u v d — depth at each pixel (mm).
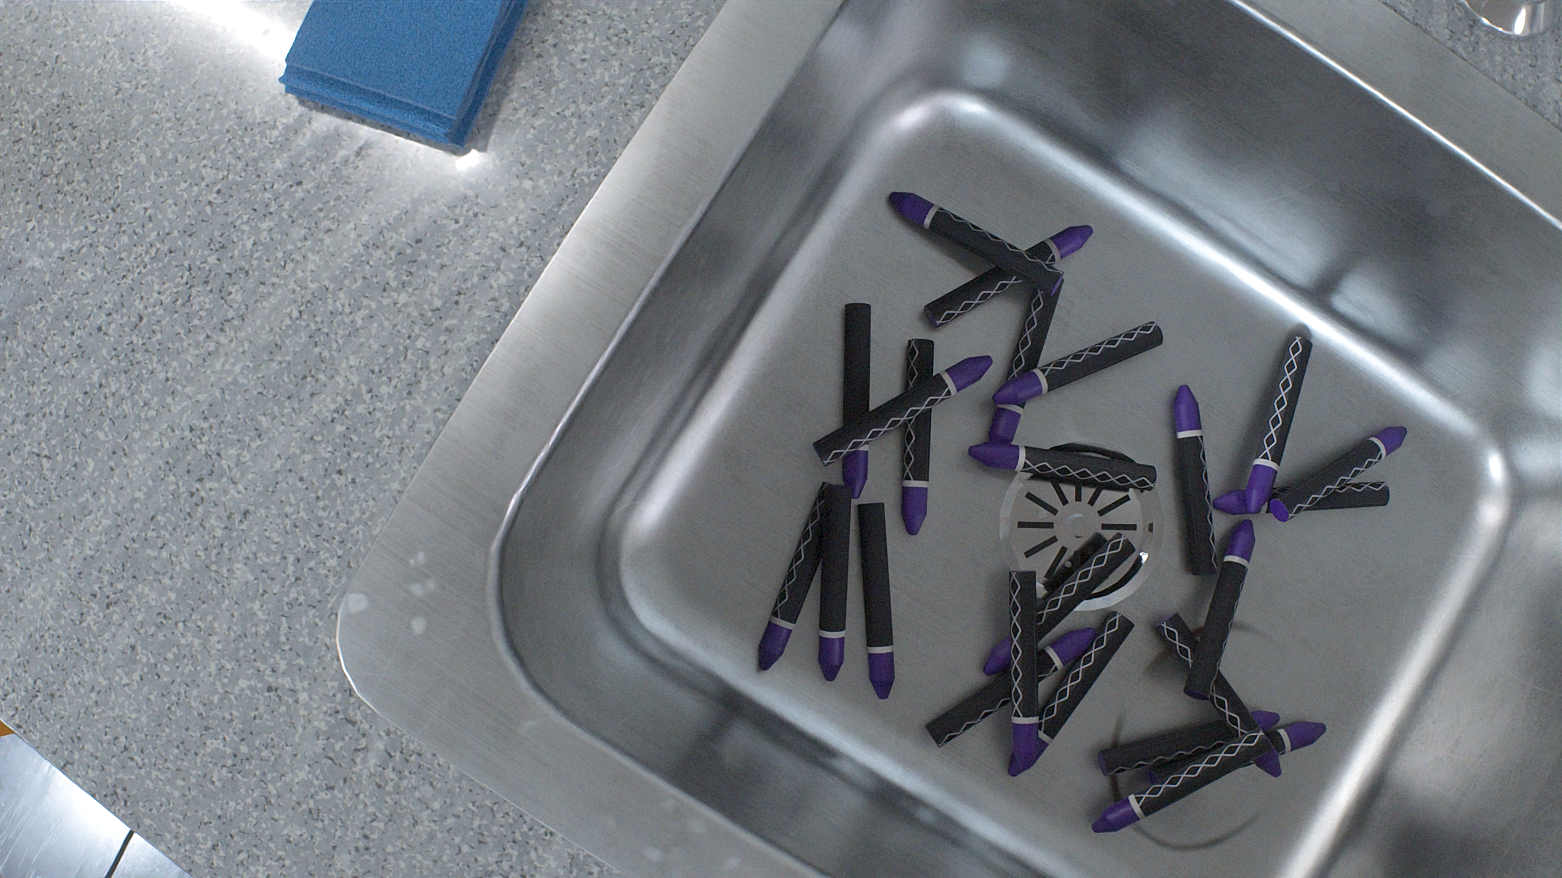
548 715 322
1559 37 342
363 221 335
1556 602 421
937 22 438
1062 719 479
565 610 400
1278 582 496
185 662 323
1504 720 412
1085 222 508
